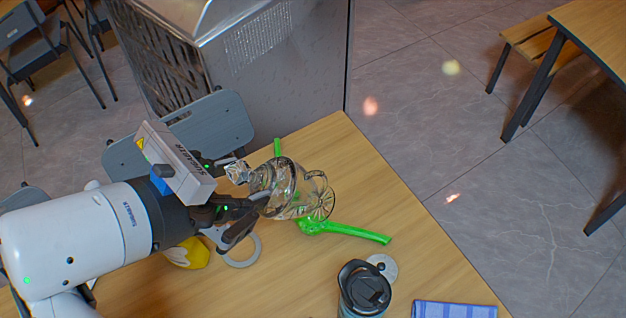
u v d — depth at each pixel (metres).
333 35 1.293
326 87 1.472
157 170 0.297
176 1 0.881
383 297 0.492
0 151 1.792
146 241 0.312
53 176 1.698
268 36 1.042
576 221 1.534
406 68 2.055
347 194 0.799
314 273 0.708
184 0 0.867
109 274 0.699
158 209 0.323
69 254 0.249
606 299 1.311
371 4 2.385
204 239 0.746
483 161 1.722
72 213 0.264
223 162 0.456
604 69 1.055
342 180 0.818
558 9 1.196
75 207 0.270
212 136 0.937
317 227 0.709
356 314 0.508
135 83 2.032
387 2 2.399
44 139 1.830
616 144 1.769
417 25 2.266
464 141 1.785
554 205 1.584
